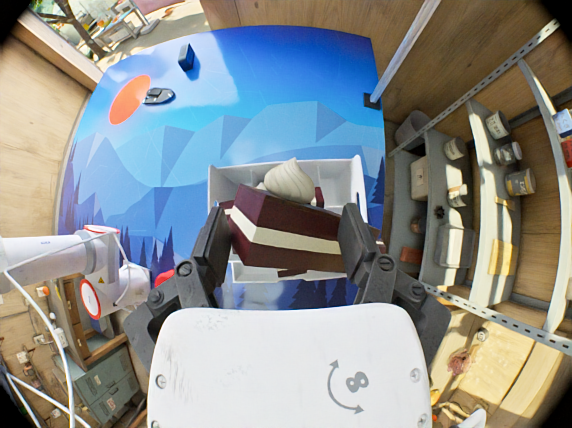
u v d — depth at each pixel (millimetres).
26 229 451
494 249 390
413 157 1185
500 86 398
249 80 535
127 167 529
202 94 537
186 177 518
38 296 481
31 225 507
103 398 578
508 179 393
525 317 253
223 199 413
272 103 526
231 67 542
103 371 763
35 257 105
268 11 540
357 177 356
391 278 73
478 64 418
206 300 67
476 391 302
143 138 534
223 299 492
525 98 257
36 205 558
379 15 453
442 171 784
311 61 535
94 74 713
